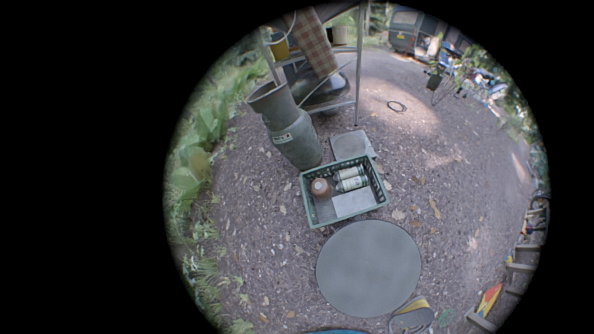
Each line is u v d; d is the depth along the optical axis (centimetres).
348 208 60.6
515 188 77.2
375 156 69.3
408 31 118.0
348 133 73.9
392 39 188.1
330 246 43.2
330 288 37.9
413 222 61.0
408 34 128.5
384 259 42.6
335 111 79.4
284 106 26.1
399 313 42.7
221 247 46.2
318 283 38.3
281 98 23.2
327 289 37.7
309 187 61.2
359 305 35.8
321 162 69.3
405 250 43.9
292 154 45.3
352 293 37.5
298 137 38.6
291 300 45.0
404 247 44.1
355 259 42.1
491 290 41.8
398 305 35.7
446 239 58.4
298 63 74.1
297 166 56.8
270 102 21.7
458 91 135.5
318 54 22.5
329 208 61.5
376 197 64.1
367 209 48.7
